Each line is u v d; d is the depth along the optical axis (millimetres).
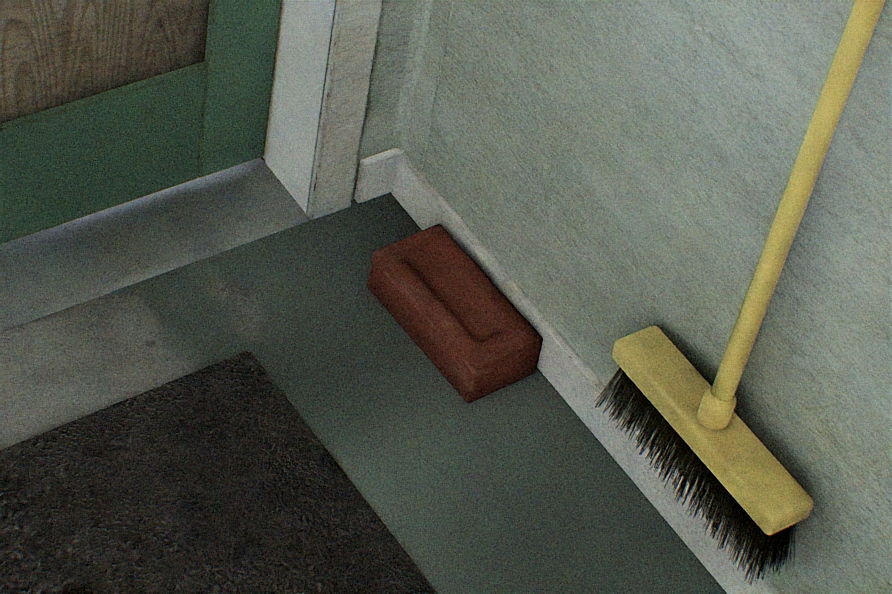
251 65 2632
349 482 2442
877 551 2181
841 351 2123
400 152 2727
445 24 2546
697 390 2267
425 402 2544
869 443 2134
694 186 2237
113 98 2533
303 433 2477
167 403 2478
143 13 2479
